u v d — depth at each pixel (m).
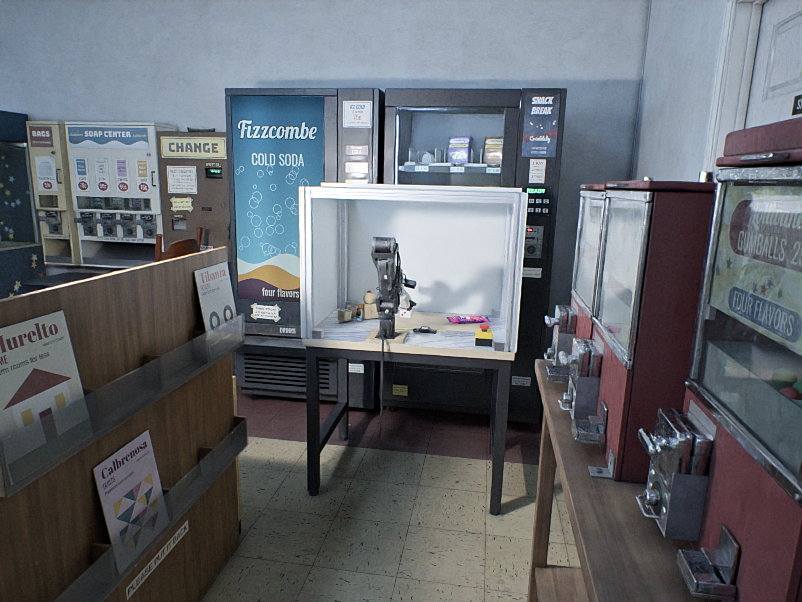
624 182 0.905
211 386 1.809
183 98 3.859
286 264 3.112
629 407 0.844
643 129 3.281
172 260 1.542
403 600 1.834
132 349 1.388
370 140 2.895
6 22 3.944
